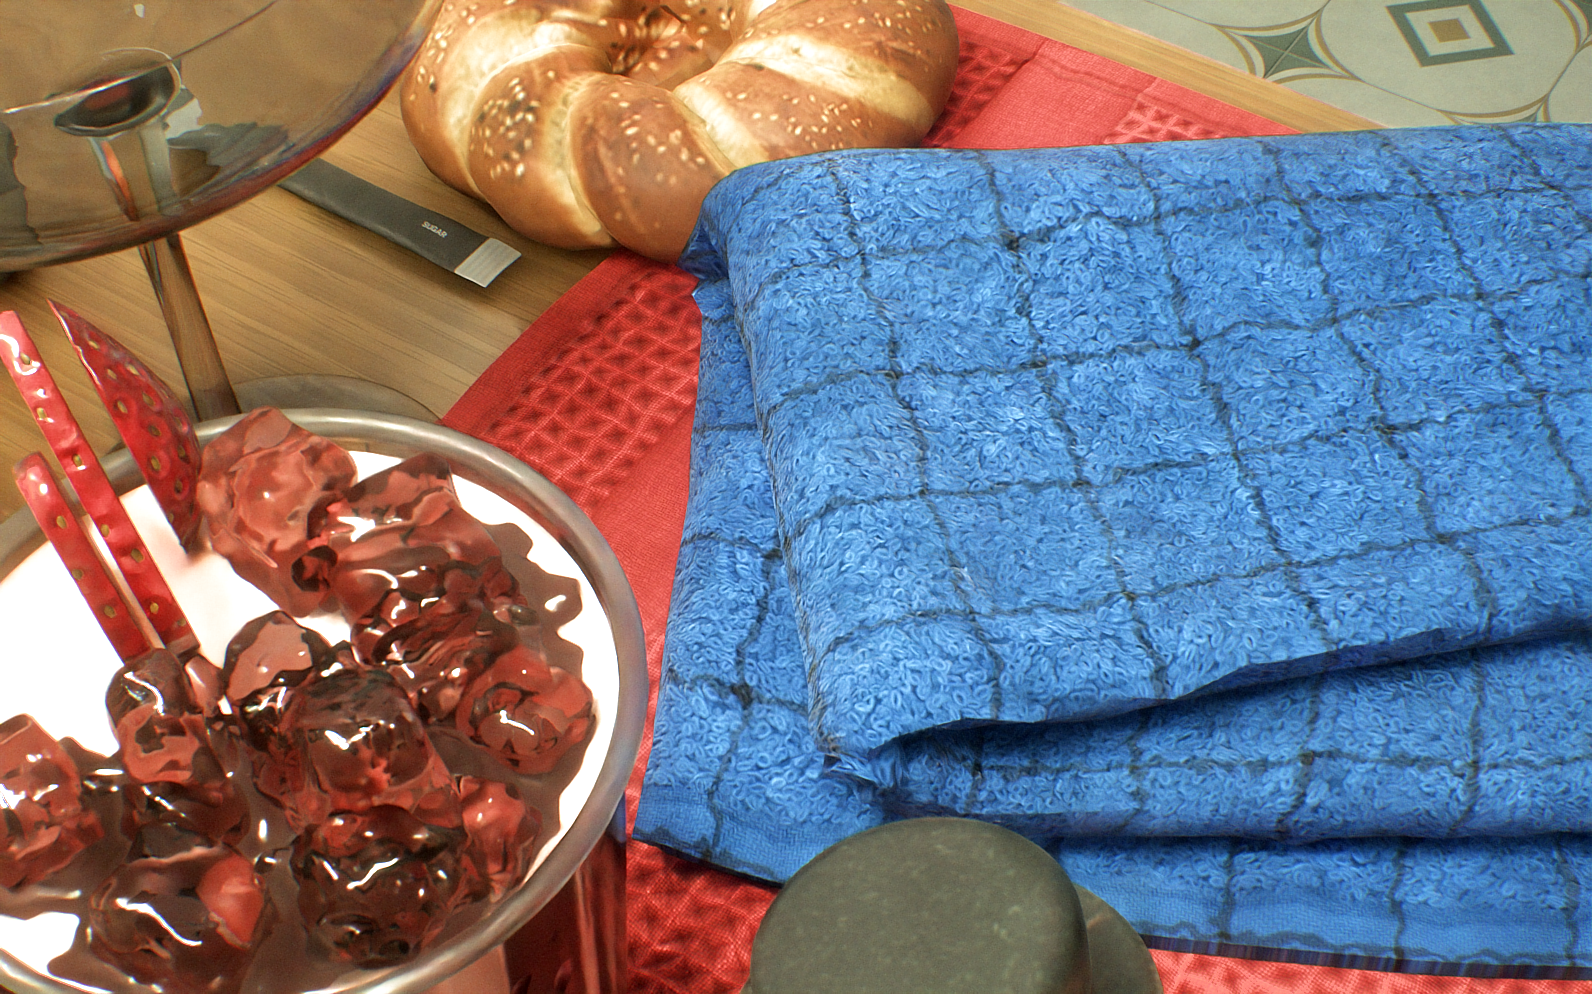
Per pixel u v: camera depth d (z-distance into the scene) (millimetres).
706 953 399
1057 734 399
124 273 517
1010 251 450
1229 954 393
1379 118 1911
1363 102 1925
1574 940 389
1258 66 1958
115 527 287
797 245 448
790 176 464
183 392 492
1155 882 399
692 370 487
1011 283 447
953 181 459
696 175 487
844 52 497
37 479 273
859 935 246
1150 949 396
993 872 249
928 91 508
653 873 410
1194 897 397
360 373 494
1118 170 462
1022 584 401
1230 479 420
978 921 244
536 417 480
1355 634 392
